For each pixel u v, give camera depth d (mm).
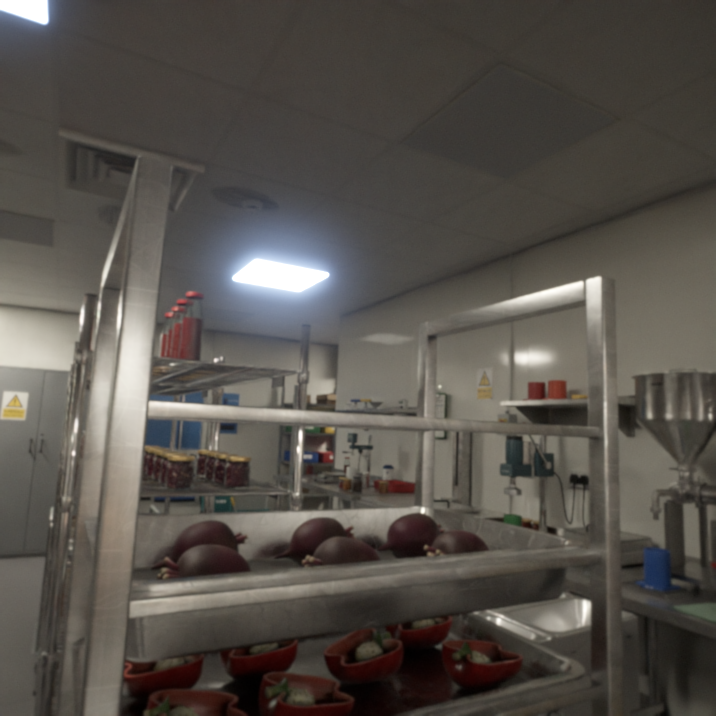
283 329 6393
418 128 2049
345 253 3552
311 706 509
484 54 1641
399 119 2004
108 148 2231
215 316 5767
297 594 435
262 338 6938
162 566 612
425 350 951
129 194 437
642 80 1725
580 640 1286
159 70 1781
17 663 2905
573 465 2857
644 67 1665
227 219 3049
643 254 2627
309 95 1883
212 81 1826
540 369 3125
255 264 3856
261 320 5908
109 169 2502
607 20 1485
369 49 1642
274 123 2066
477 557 549
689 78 1705
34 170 2542
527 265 3298
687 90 1764
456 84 1789
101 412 692
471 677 613
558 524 2902
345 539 576
